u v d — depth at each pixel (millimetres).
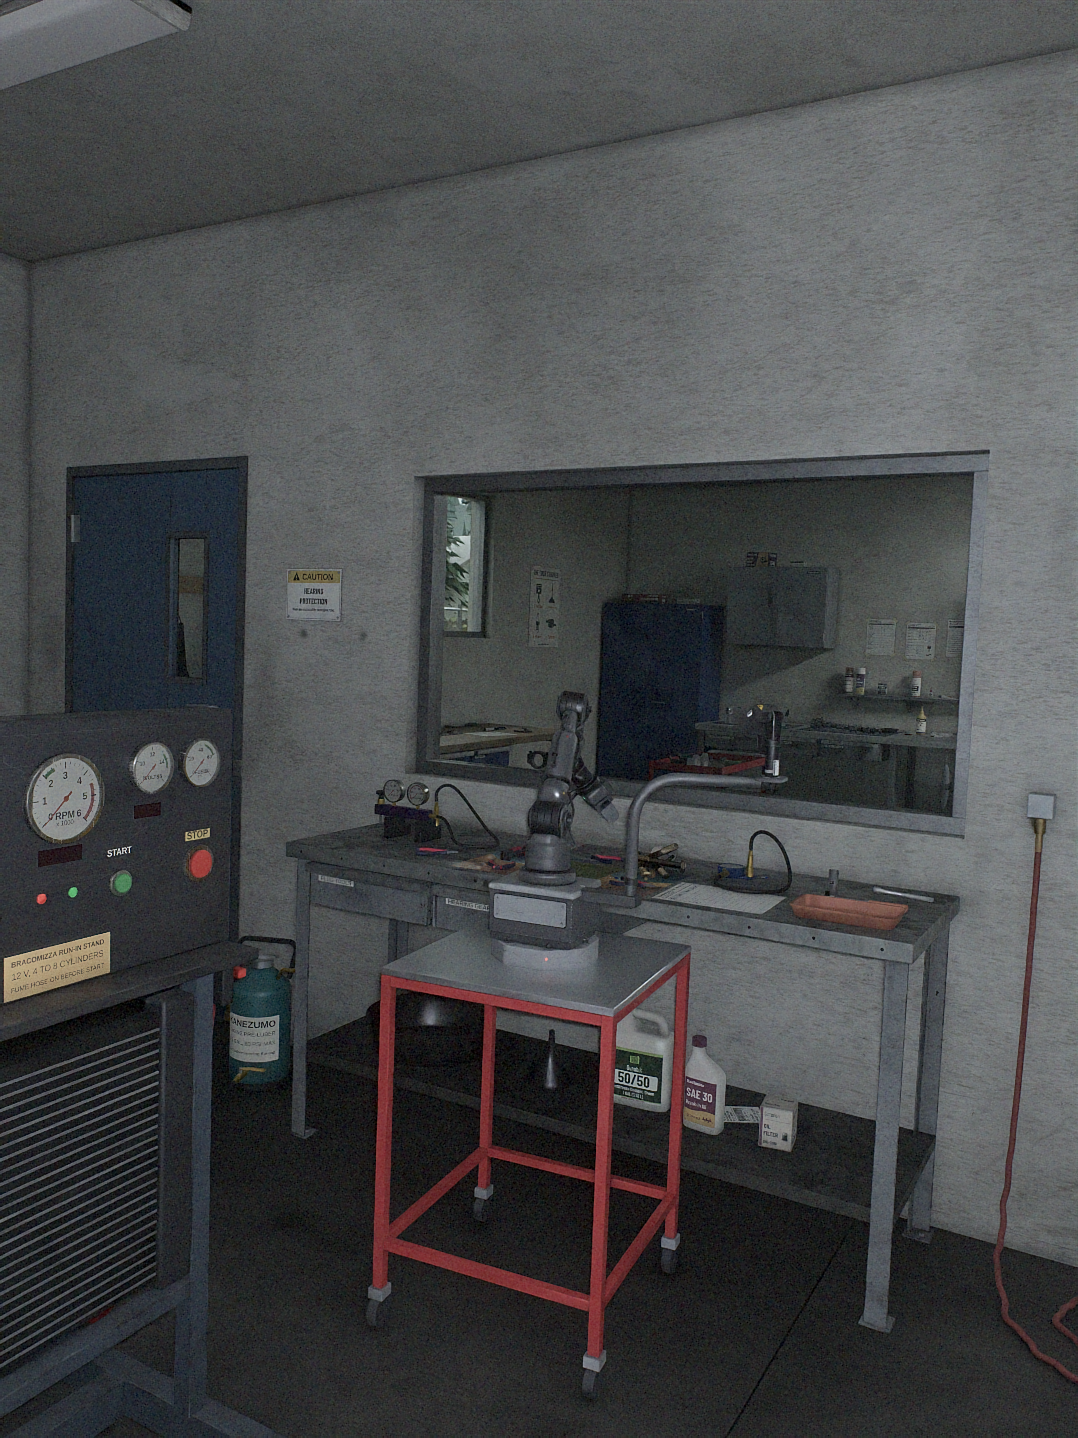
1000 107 2821
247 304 4102
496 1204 3052
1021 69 2794
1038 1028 2869
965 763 2987
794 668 9128
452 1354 2411
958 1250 2906
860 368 3020
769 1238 2930
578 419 3449
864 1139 2919
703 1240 2908
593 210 3393
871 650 8811
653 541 9699
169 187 3823
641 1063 3042
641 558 9762
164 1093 1845
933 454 2974
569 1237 2898
